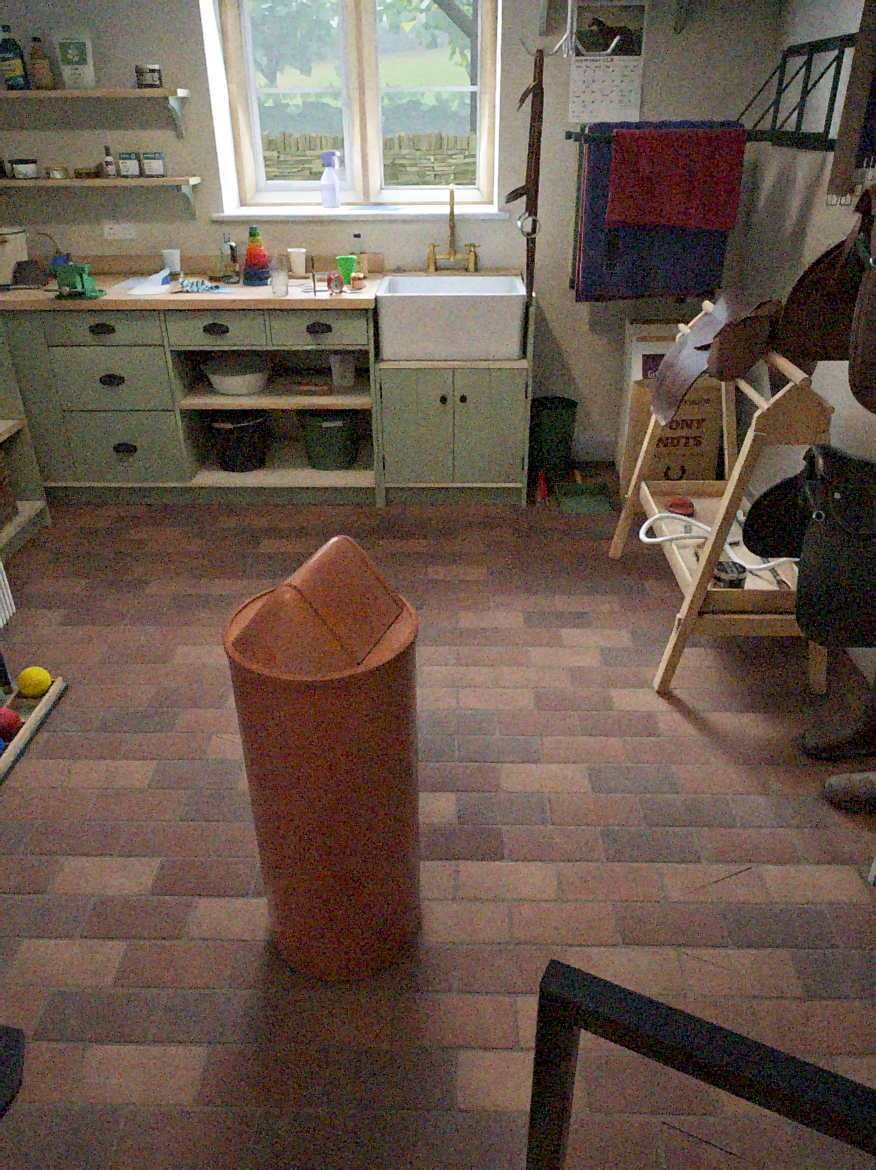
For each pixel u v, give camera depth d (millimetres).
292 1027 1633
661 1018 311
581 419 4190
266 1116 1488
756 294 3636
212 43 3574
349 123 3937
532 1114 362
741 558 2732
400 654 1420
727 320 2538
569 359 4050
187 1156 1432
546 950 1778
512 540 3490
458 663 2713
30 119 3616
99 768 2288
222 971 1741
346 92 3879
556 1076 342
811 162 3073
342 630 1393
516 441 3626
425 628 2900
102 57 3501
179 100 3547
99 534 3574
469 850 2022
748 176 3656
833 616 1789
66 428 3645
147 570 3286
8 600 2588
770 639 2821
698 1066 302
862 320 1524
